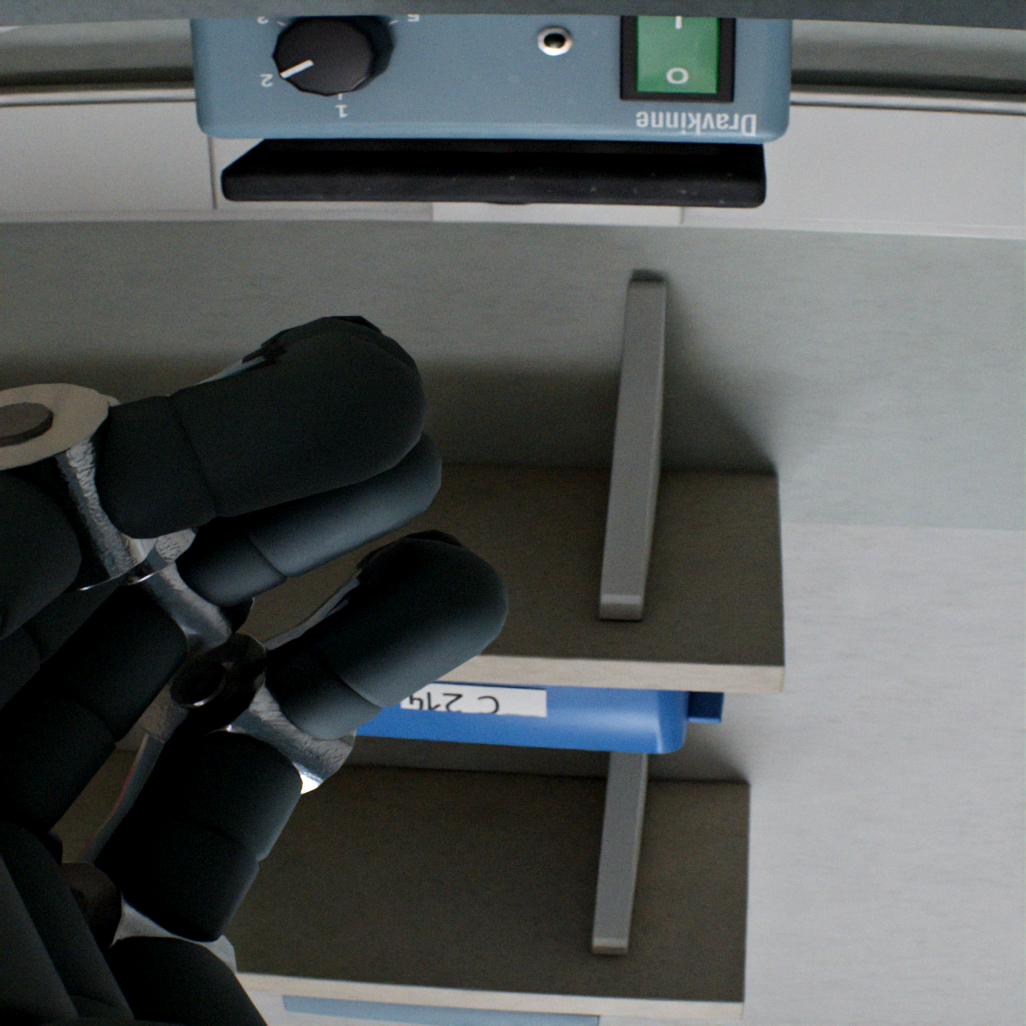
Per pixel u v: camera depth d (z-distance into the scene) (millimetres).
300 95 447
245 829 164
